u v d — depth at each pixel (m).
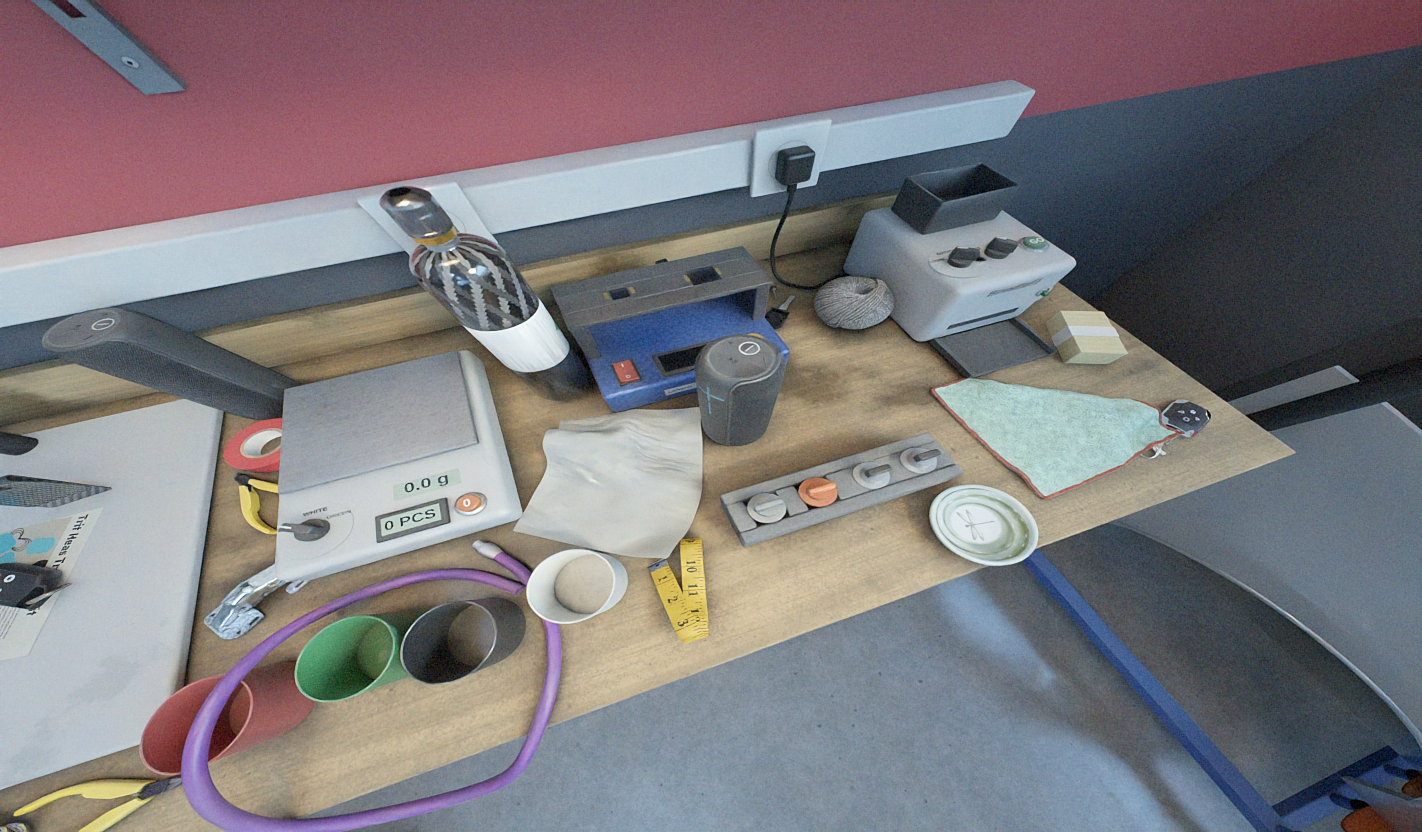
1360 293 0.877
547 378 0.440
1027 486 0.449
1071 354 0.526
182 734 0.317
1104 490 0.446
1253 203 0.954
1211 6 0.505
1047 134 0.618
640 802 0.950
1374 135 0.784
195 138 0.335
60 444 0.478
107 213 0.362
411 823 0.936
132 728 0.338
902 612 1.150
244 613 0.385
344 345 0.554
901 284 0.527
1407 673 0.547
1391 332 0.630
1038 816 0.929
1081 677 1.065
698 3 0.353
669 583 0.392
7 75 0.277
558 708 0.351
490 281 0.305
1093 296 1.342
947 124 0.499
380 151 0.381
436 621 0.360
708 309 0.532
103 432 0.486
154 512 0.434
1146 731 1.006
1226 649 1.094
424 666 0.333
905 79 0.472
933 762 0.980
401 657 0.322
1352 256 0.865
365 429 0.435
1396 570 0.521
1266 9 0.533
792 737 1.009
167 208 0.372
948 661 1.088
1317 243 0.898
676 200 0.527
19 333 0.432
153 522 0.428
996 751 0.990
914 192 0.482
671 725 1.024
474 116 0.379
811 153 0.446
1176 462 0.462
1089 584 1.182
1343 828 0.715
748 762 0.985
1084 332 0.527
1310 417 0.509
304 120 0.345
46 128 0.305
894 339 0.563
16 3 0.253
